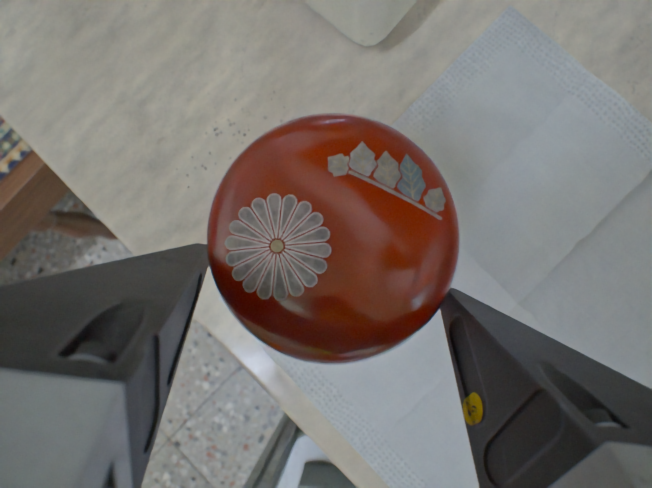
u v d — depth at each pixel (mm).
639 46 199
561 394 76
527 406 82
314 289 93
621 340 189
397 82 207
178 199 212
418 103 204
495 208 196
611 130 194
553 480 71
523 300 193
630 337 188
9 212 705
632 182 193
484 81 202
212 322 206
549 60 200
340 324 93
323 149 97
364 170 96
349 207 95
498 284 194
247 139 211
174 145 214
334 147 98
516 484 80
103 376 54
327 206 95
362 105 208
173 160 214
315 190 95
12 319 61
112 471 54
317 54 211
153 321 69
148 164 214
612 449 61
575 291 192
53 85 222
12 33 226
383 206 95
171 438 1057
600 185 194
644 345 188
